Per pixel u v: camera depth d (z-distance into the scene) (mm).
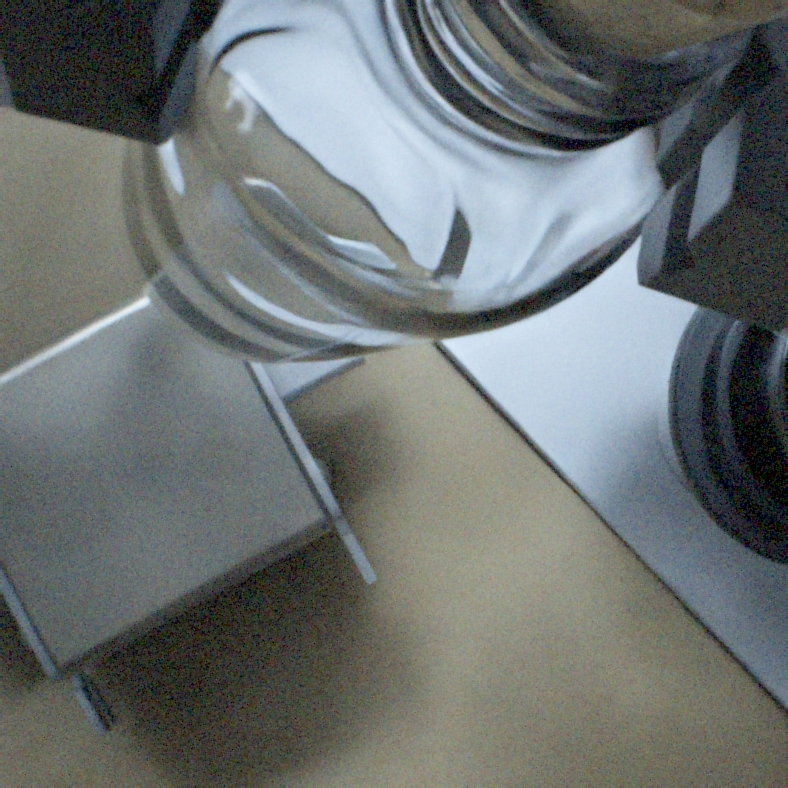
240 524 171
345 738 203
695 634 221
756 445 169
